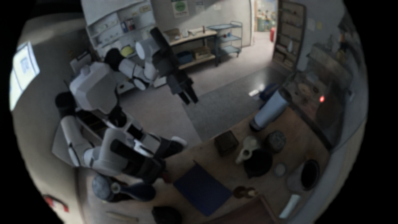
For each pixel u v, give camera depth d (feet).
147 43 1.093
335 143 0.567
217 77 7.718
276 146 1.112
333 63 1.186
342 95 0.660
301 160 0.929
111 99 1.821
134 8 5.492
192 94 1.238
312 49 1.910
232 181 1.125
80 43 7.476
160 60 1.138
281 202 0.602
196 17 7.614
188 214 0.850
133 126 2.542
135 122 2.490
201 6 7.129
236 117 5.104
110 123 2.144
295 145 1.166
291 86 2.058
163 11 6.463
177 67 1.239
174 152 3.732
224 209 0.837
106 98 1.678
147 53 1.131
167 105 6.470
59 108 0.842
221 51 9.313
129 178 1.282
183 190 1.100
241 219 0.636
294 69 6.901
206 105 6.009
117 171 0.581
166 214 0.749
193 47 9.164
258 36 14.728
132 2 5.167
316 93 1.652
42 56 2.088
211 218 0.763
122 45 6.705
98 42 5.645
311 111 1.402
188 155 1.540
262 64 8.234
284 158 1.104
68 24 4.739
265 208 0.640
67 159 2.746
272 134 1.255
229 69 8.266
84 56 1.148
